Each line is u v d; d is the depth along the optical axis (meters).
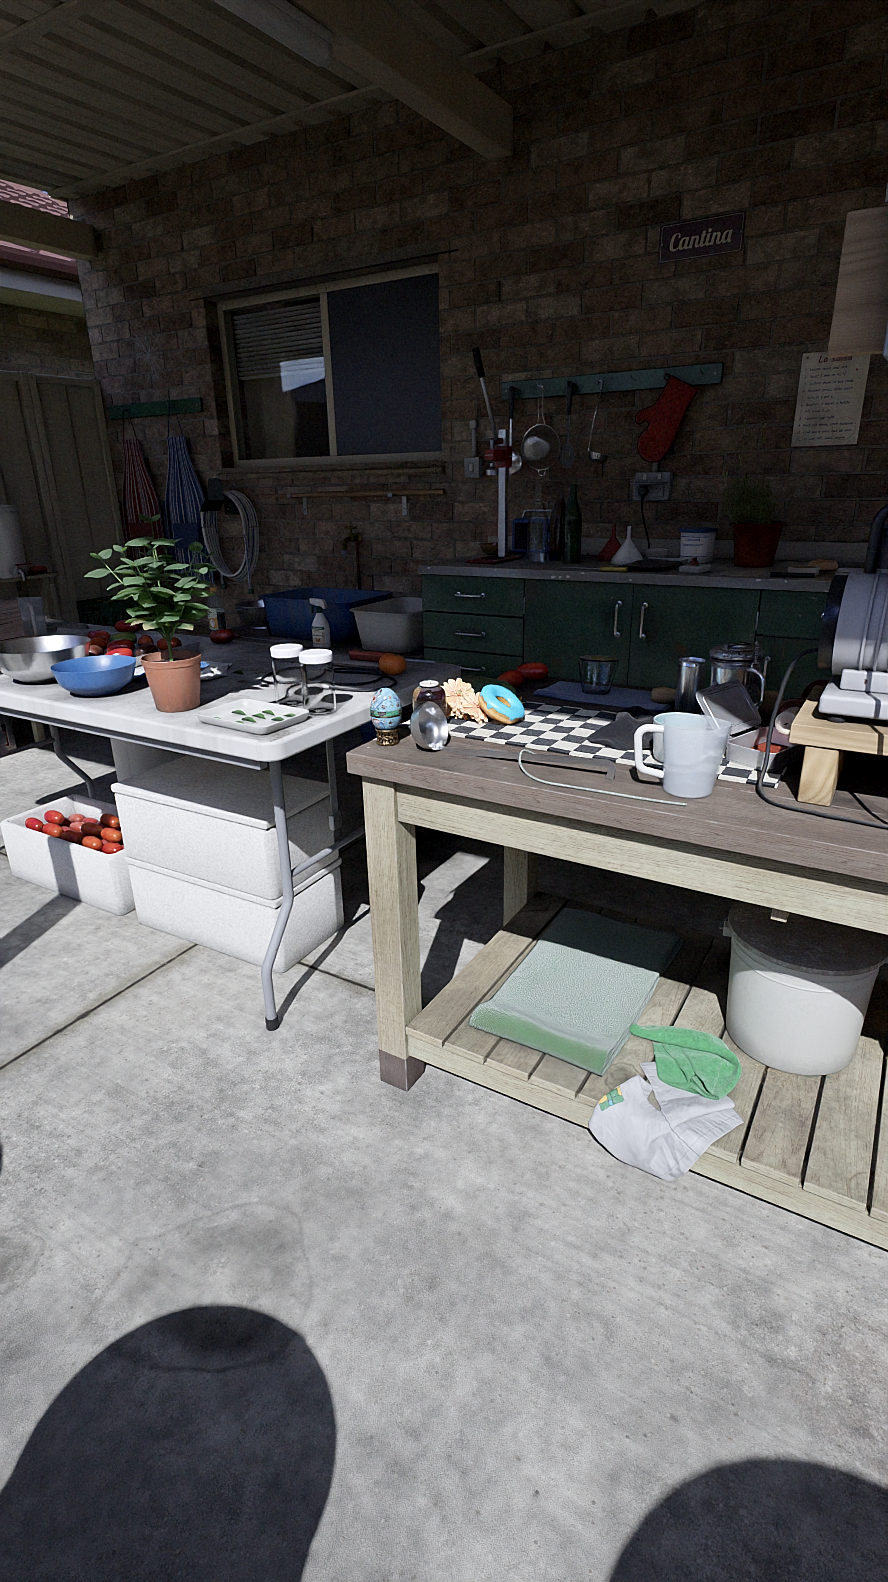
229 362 4.158
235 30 2.655
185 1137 1.572
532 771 1.310
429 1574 0.936
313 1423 1.089
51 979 2.088
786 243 2.684
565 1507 0.994
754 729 1.495
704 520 3.101
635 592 2.738
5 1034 1.881
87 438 4.577
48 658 1.911
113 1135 1.581
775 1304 1.230
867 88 2.454
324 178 3.461
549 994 1.670
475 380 3.400
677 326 2.935
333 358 3.829
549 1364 1.154
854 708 1.100
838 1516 0.979
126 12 2.529
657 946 1.825
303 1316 1.229
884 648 1.082
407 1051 1.642
